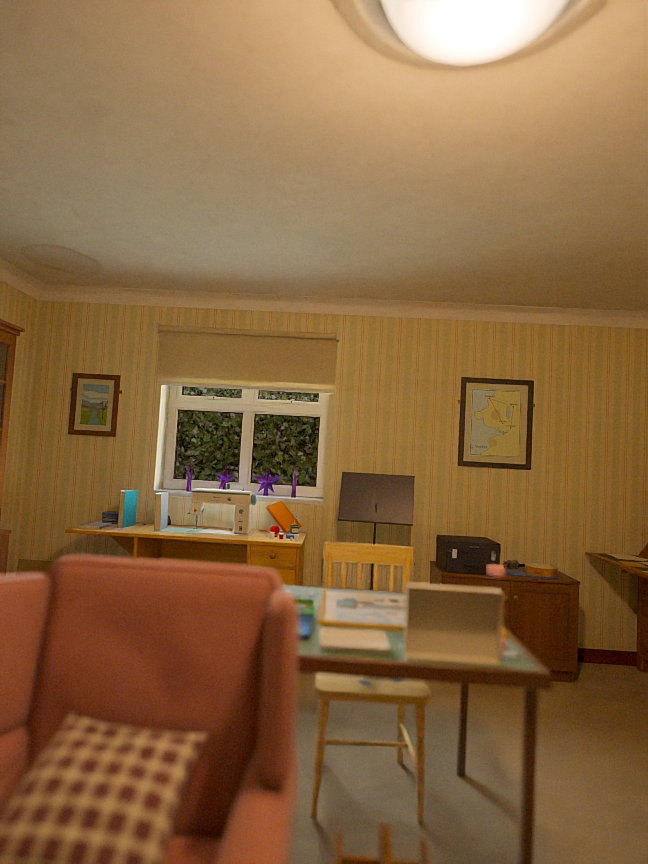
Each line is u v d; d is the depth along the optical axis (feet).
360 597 7.234
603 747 8.474
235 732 4.217
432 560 12.509
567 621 10.967
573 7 4.345
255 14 4.664
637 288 10.895
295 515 12.639
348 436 12.739
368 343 12.852
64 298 13.127
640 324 12.643
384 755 7.887
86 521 12.820
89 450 12.917
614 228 8.313
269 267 10.871
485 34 4.148
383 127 6.133
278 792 3.583
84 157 7.124
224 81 5.523
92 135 6.611
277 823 3.296
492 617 5.270
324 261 10.374
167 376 12.903
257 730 4.254
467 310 12.721
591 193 7.318
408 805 6.760
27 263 11.446
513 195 7.487
